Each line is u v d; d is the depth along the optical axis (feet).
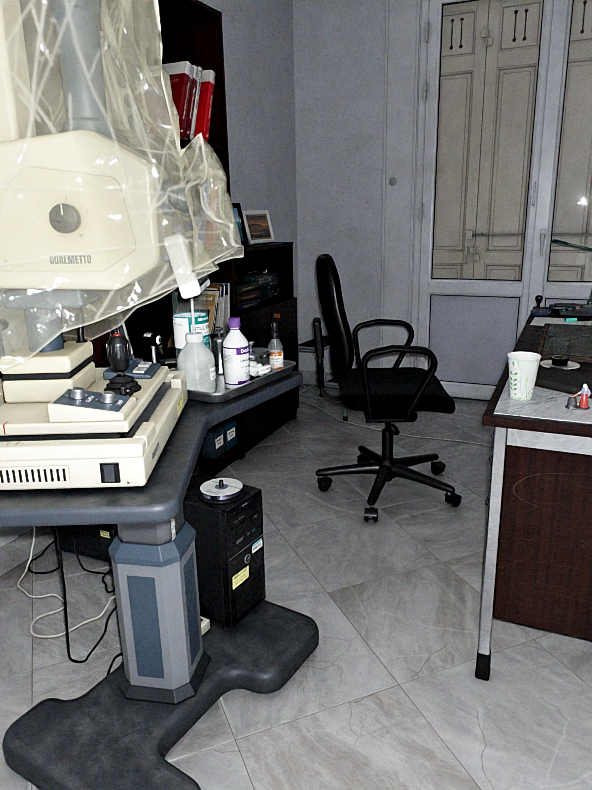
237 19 10.805
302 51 12.848
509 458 4.845
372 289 13.592
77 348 3.702
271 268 11.684
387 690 5.352
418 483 9.352
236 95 11.014
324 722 5.034
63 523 3.010
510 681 5.420
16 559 7.363
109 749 4.529
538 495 4.830
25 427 3.208
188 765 4.669
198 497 5.663
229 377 4.856
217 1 10.191
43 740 4.620
